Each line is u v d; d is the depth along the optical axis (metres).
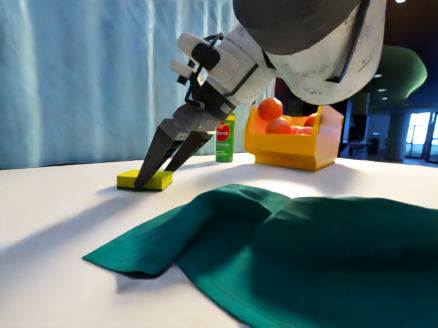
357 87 0.190
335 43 0.136
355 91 0.195
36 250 0.148
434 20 2.470
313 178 0.461
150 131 0.672
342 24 0.124
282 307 0.105
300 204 0.162
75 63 0.508
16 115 0.433
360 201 0.146
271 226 0.150
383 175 0.538
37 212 0.215
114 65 0.577
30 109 0.451
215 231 0.182
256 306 0.105
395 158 9.735
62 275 0.124
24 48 0.434
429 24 2.560
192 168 0.535
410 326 0.097
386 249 0.147
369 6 0.122
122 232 0.180
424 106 8.423
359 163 0.804
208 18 0.818
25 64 0.438
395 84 5.893
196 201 0.167
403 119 9.425
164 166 0.549
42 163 0.484
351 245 0.135
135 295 0.111
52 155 0.506
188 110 0.247
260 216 0.185
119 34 0.571
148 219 0.210
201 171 0.496
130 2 0.592
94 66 0.538
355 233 0.134
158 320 0.096
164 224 0.159
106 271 0.129
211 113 0.264
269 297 0.111
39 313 0.098
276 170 0.554
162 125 0.242
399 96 7.406
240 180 0.413
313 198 0.164
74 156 0.540
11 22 0.414
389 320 0.100
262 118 0.661
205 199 0.174
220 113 0.267
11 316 0.096
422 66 4.451
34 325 0.092
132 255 0.142
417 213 0.136
